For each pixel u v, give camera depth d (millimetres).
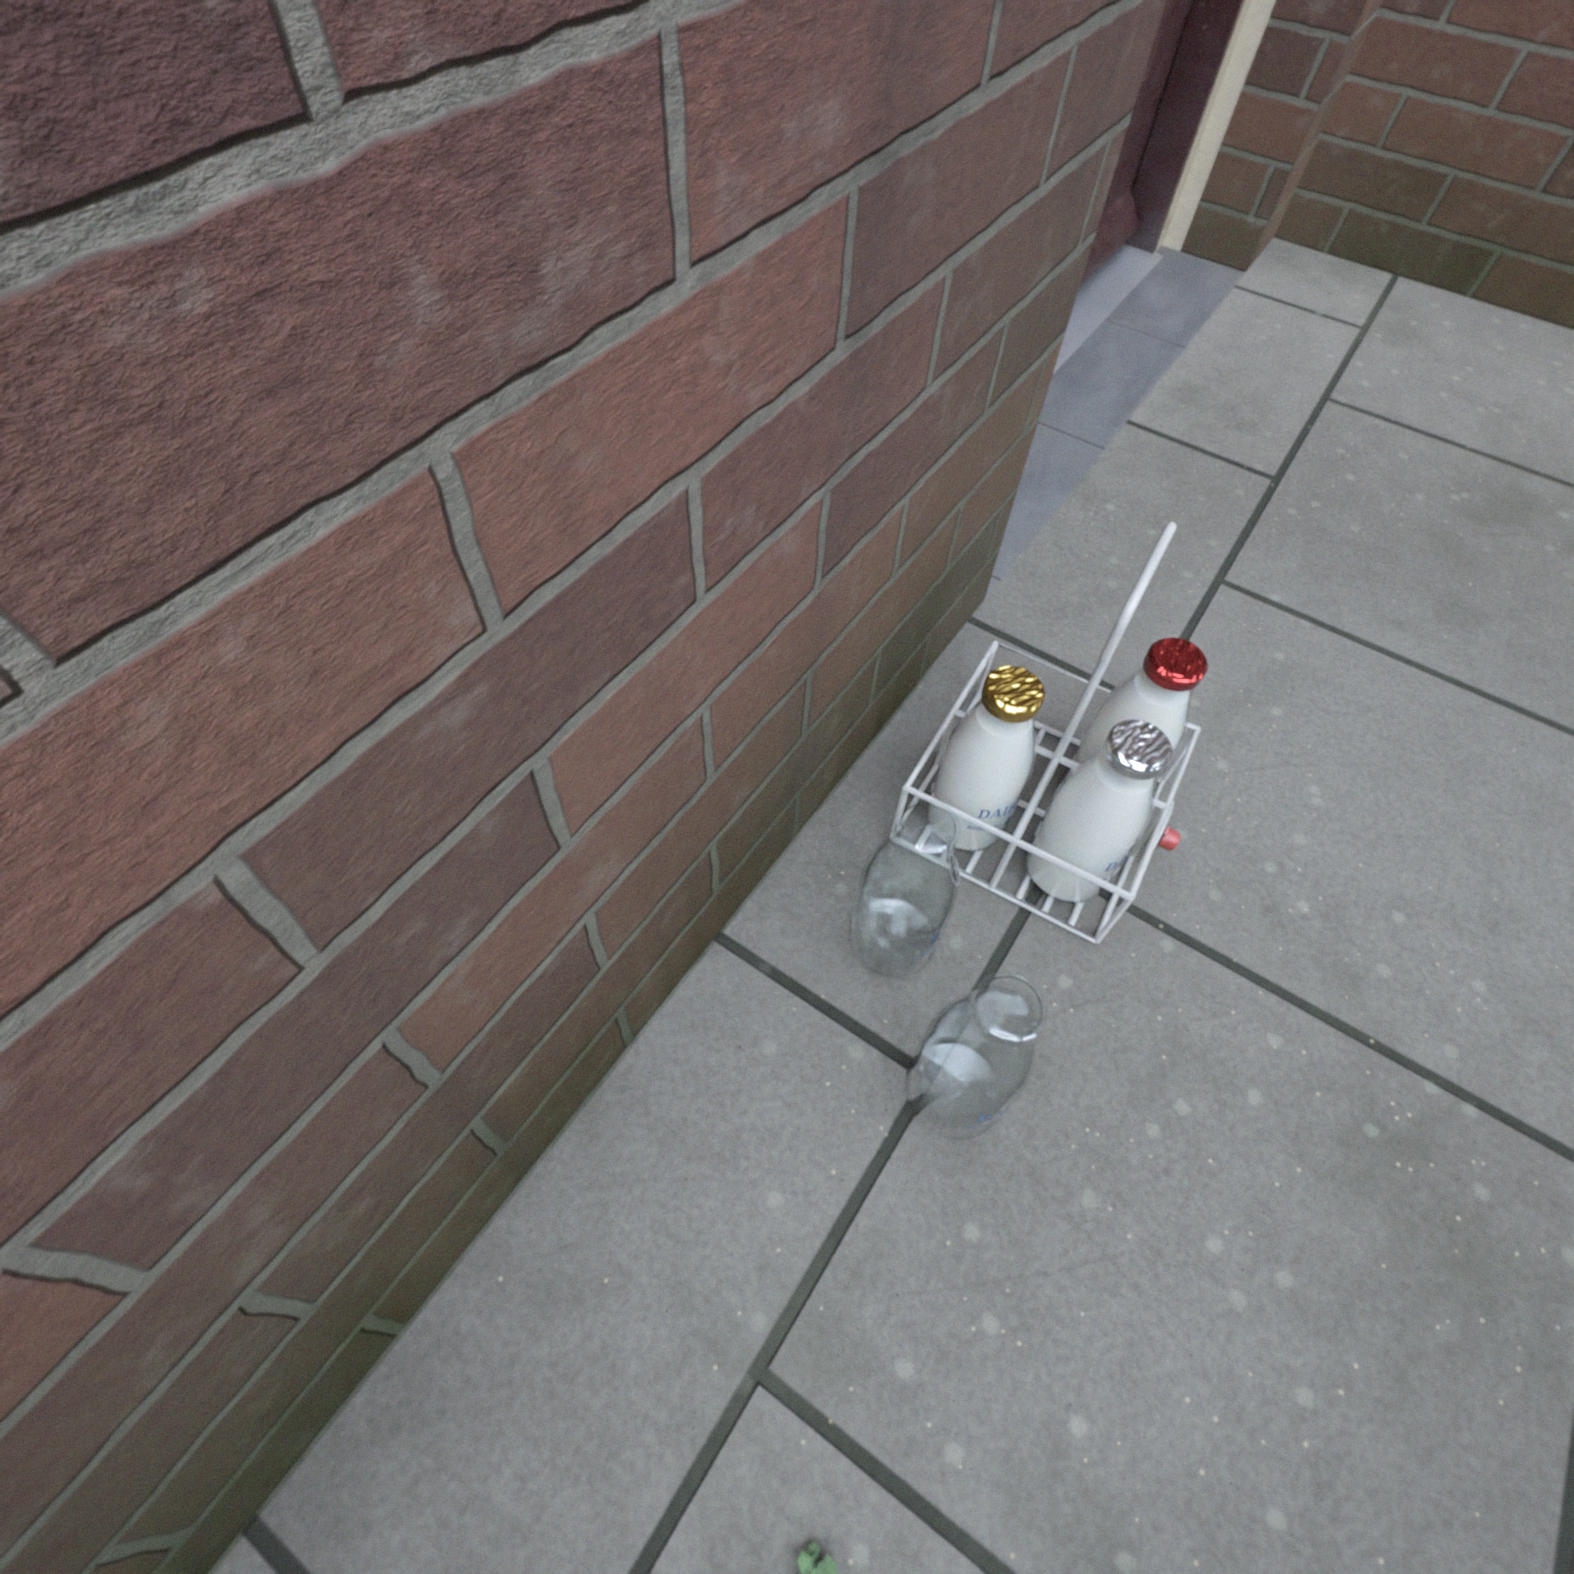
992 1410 559
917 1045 689
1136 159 1340
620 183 260
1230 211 1378
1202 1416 561
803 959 725
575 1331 573
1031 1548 522
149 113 161
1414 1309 600
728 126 286
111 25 151
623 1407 552
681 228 291
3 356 160
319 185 191
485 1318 576
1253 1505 537
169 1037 276
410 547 261
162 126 163
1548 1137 668
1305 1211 632
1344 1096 680
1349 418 1200
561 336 270
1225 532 1054
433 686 299
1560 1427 566
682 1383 560
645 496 347
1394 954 749
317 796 279
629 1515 523
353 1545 510
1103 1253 612
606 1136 642
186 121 166
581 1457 537
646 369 311
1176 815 821
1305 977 734
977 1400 561
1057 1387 567
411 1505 521
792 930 740
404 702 291
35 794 204
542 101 226
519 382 265
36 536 179
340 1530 514
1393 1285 608
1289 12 1192
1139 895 772
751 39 276
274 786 262
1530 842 820
